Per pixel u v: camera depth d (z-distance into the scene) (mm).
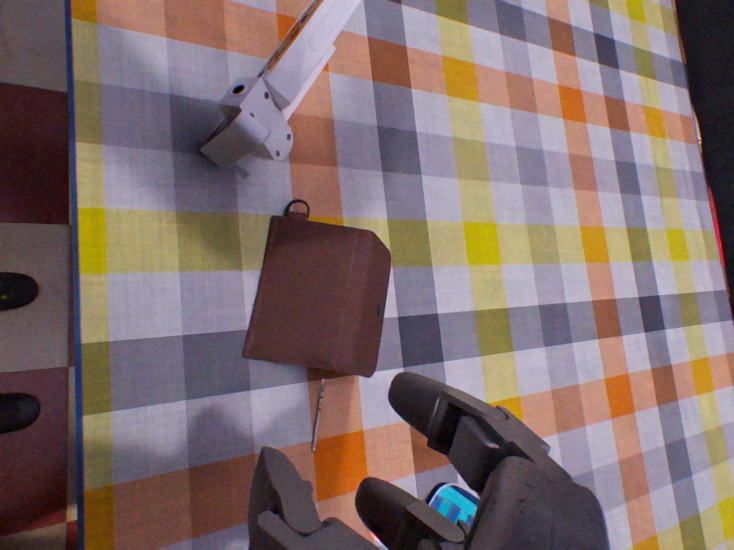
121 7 375
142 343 345
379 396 431
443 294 485
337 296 390
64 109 1060
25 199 998
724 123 768
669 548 592
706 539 631
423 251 481
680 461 631
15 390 941
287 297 388
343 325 384
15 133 1009
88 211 342
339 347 380
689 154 771
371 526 226
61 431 966
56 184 1030
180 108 385
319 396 403
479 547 123
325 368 375
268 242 400
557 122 620
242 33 422
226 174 395
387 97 490
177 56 391
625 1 749
